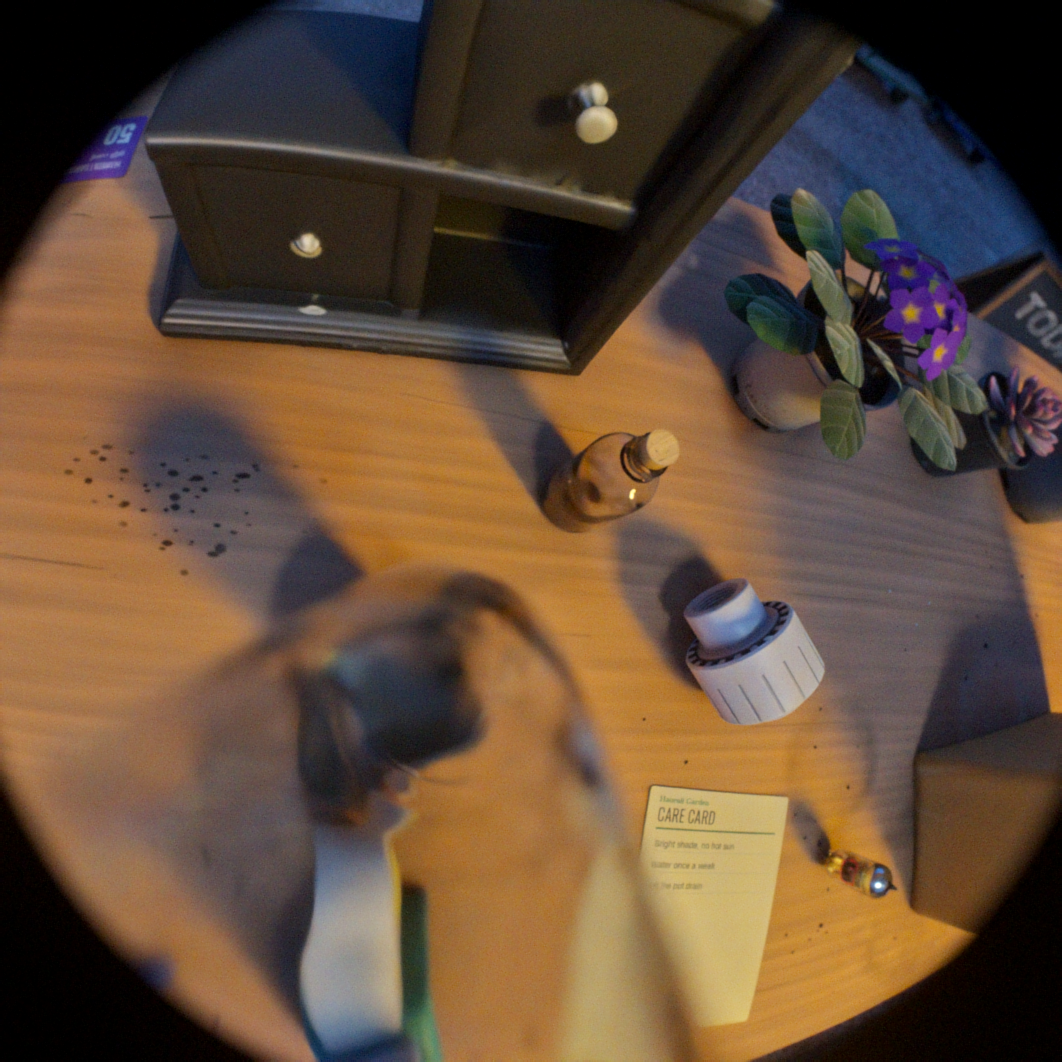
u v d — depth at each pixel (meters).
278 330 0.253
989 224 2.467
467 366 0.297
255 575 0.244
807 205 0.264
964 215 2.355
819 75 0.127
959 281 1.228
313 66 0.172
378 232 0.216
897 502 0.395
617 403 0.325
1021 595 0.439
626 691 0.294
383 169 0.179
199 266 0.221
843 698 0.344
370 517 0.266
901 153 2.247
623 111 0.163
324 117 0.169
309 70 0.171
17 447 0.215
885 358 0.252
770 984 0.292
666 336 0.346
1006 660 0.416
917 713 0.367
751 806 0.306
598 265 0.247
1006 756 0.320
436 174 0.184
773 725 0.322
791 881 0.309
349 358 0.276
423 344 0.276
